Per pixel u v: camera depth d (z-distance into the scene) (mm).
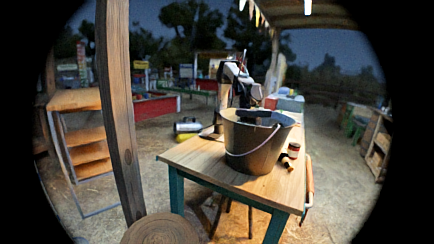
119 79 540
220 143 935
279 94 2469
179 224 625
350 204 1476
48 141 1820
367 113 3294
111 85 519
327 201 1543
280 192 560
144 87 10788
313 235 1165
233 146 631
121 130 593
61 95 1197
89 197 1396
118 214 1268
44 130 1750
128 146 636
